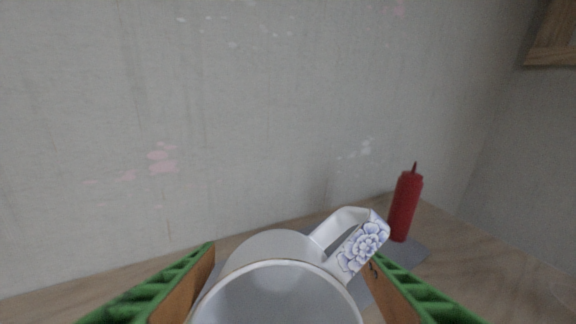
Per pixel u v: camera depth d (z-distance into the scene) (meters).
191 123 0.382
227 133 0.420
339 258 0.102
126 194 0.370
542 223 0.889
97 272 0.389
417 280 0.085
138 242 0.407
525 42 0.880
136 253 0.412
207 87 0.375
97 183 0.345
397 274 0.090
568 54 0.764
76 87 0.296
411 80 0.631
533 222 0.912
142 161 0.365
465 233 0.570
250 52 0.390
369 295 0.378
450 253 0.496
